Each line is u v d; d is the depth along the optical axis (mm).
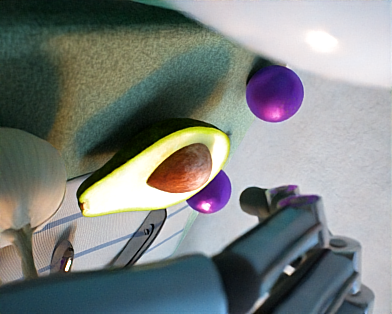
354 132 428
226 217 601
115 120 221
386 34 60
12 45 147
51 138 197
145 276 89
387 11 58
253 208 170
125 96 212
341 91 427
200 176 234
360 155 429
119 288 86
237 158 556
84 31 167
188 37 213
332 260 136
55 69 168
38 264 279
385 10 58
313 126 460
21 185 148
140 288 86
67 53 167
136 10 189
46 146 164
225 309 88
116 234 333
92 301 83
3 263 248
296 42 64
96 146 227
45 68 164
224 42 239
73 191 242
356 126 424
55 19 158
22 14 150
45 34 155
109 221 307
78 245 300
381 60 64
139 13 189
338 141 443
